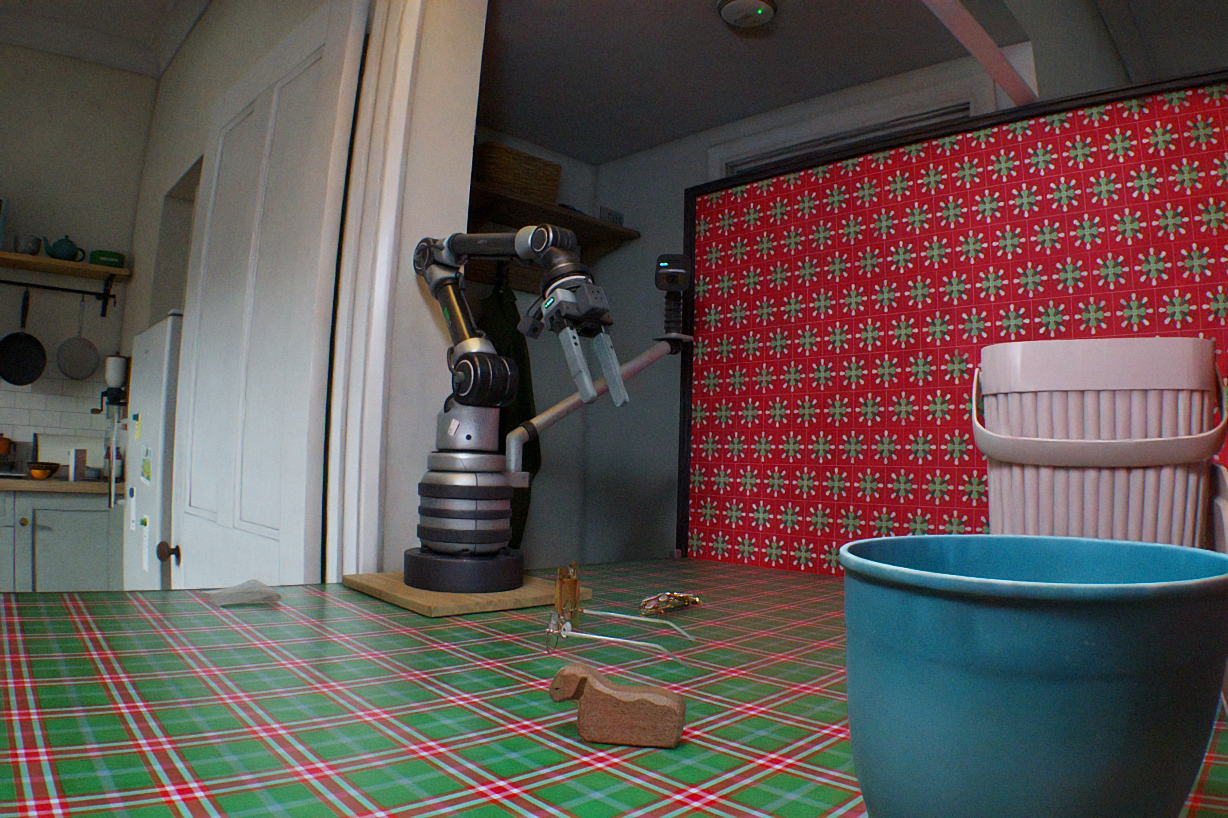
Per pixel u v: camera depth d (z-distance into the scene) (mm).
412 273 1316
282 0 2039
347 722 541
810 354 1492
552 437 2585
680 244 2451
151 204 3081
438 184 1356
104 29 3043
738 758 512
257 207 1557
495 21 1769
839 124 2057
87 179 3170
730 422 1618
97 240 3219
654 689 544
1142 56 3076
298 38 1519
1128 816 233
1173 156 1027
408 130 1293
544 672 723
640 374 2530
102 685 539
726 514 1607
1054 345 573
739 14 1636
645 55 1937
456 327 1154
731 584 1306
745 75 2025
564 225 2448
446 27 1365
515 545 2331
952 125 1285
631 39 1856
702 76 2043
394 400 1286
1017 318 1207
